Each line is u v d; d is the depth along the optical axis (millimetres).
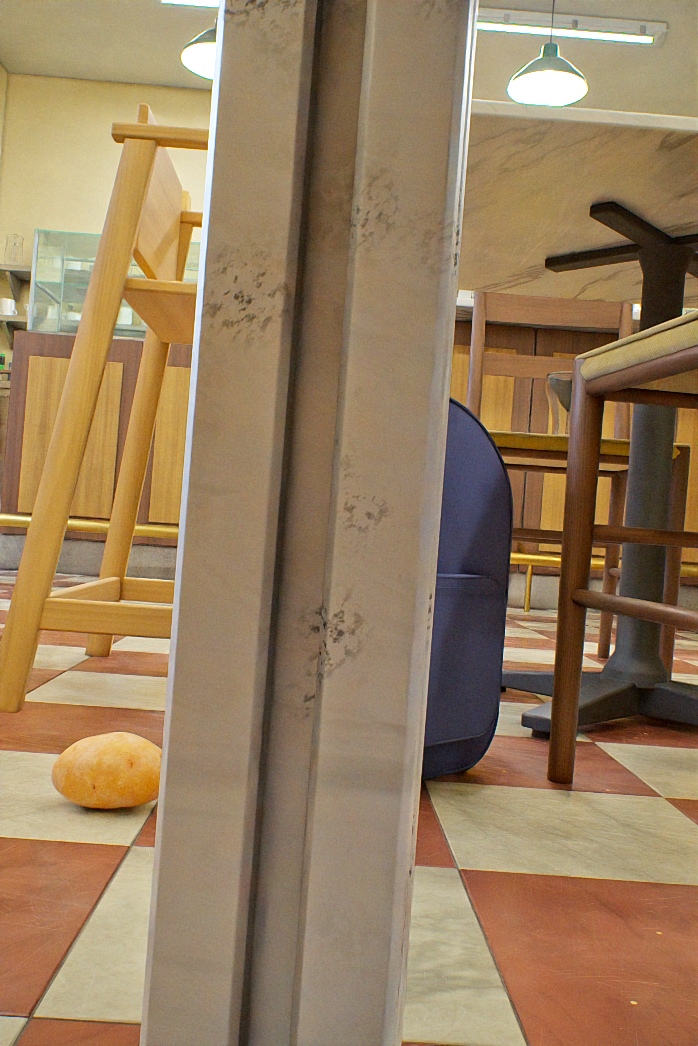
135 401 1600
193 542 149
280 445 148
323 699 146
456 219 155
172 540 3567
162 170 1385
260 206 148
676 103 5589
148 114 1262
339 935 145
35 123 5851
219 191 149
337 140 154
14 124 5849
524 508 3589
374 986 144
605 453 1789
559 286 1715
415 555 144
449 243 145
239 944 147
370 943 144
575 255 1512
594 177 1195
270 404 148
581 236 1428
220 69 150
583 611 1009
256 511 148
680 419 3594
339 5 154
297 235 149
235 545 148
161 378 1597
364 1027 144
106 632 1168
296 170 148
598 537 1017
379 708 144
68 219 5851
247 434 148
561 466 2129
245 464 148
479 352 2190
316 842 145
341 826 145
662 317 1395
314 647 153
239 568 148
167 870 149
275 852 153
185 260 1588
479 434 1019
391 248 145
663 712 1362
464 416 999
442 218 144
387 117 146
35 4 5020
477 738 1042
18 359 3562
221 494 149
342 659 145
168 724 150
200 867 148
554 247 1491
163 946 149
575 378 1016
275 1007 153
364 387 146
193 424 149
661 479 1393
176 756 149
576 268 1540
